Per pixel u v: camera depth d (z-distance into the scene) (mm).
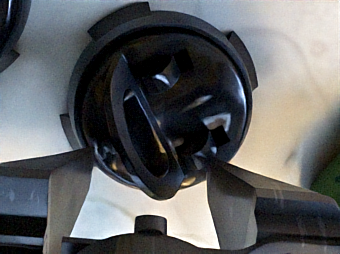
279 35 333
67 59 323
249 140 349
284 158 354
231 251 221
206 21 326
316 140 354
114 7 318
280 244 218
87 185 290
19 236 224
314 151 356
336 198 324
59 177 241
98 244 205
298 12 331
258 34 332
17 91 324
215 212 283
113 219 352
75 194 270
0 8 285
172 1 321
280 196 228
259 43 333
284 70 339
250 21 329
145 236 203
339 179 329
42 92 326
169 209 355
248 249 221
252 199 234
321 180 341
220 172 277
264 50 335
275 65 338
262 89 341
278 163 355
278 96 343
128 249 198
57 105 329
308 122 350
